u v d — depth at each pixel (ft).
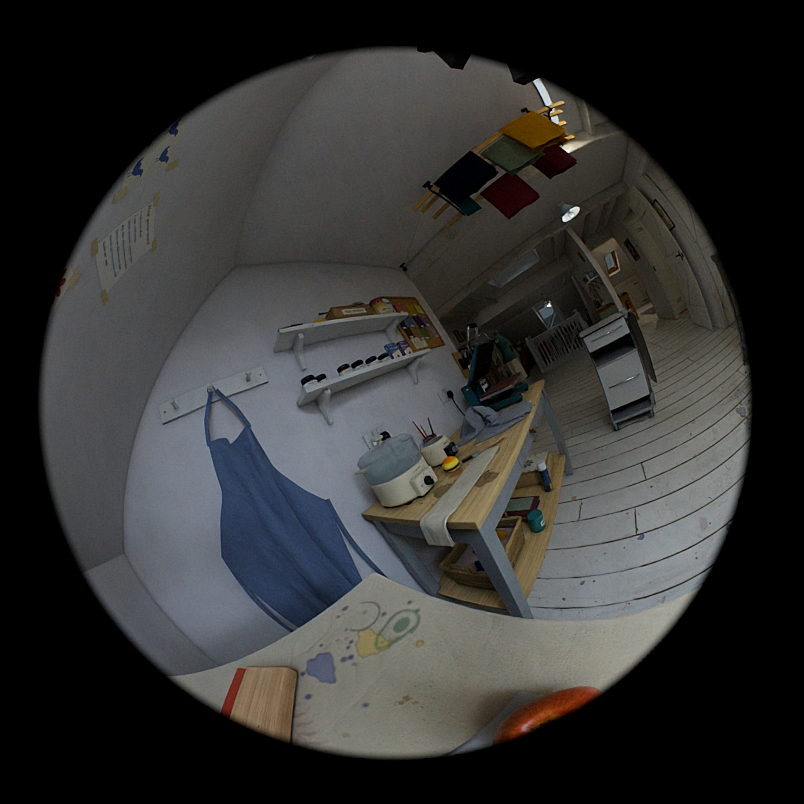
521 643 0.254
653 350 4.974
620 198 2.899
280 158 1.387
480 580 2.163
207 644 0.701
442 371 5.306
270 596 1.588
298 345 2.942
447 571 2.551
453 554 2.844
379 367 3.398
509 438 2.565
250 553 1.742
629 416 3.547
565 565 2.152
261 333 2.918
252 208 1.992
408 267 6.058
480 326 17.179
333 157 1.785
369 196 2.956
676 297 3.817
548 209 4.736
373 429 3.557
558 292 16.607
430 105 0.993
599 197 3.321
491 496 1.656
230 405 2.211
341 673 0.314
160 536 1.158
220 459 1.937
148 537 1.022
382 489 2.416
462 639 0.367
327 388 2.853
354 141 1.588
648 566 0.828
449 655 0.321
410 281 6.192
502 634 0.320
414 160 2.314
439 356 5.475
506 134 1.181
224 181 0.999
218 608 1.187
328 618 0.651
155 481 1.385
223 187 1.074
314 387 2.630
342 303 4.154
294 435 2.765
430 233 4.899
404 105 0.982
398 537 2.723
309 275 3.893
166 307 1.430
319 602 1.842
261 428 2.519
